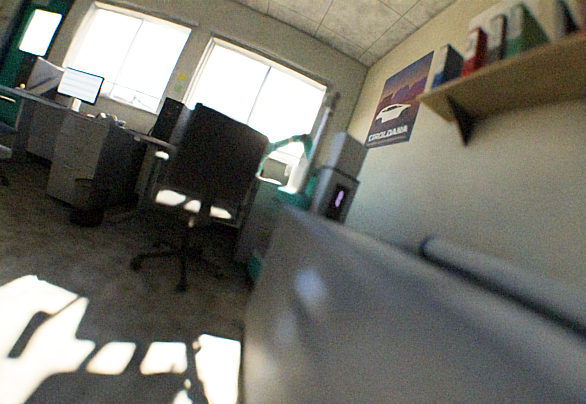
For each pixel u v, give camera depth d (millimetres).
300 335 369
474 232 697
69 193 1229
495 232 617
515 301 434
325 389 244
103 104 1776
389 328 198
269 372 345
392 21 1505
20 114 1337
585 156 377
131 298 783
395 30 1586
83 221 1113
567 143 433
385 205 1293
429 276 378
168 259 1237
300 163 2287
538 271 445
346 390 211
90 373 416
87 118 1172
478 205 712
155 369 535
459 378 115
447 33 1101
